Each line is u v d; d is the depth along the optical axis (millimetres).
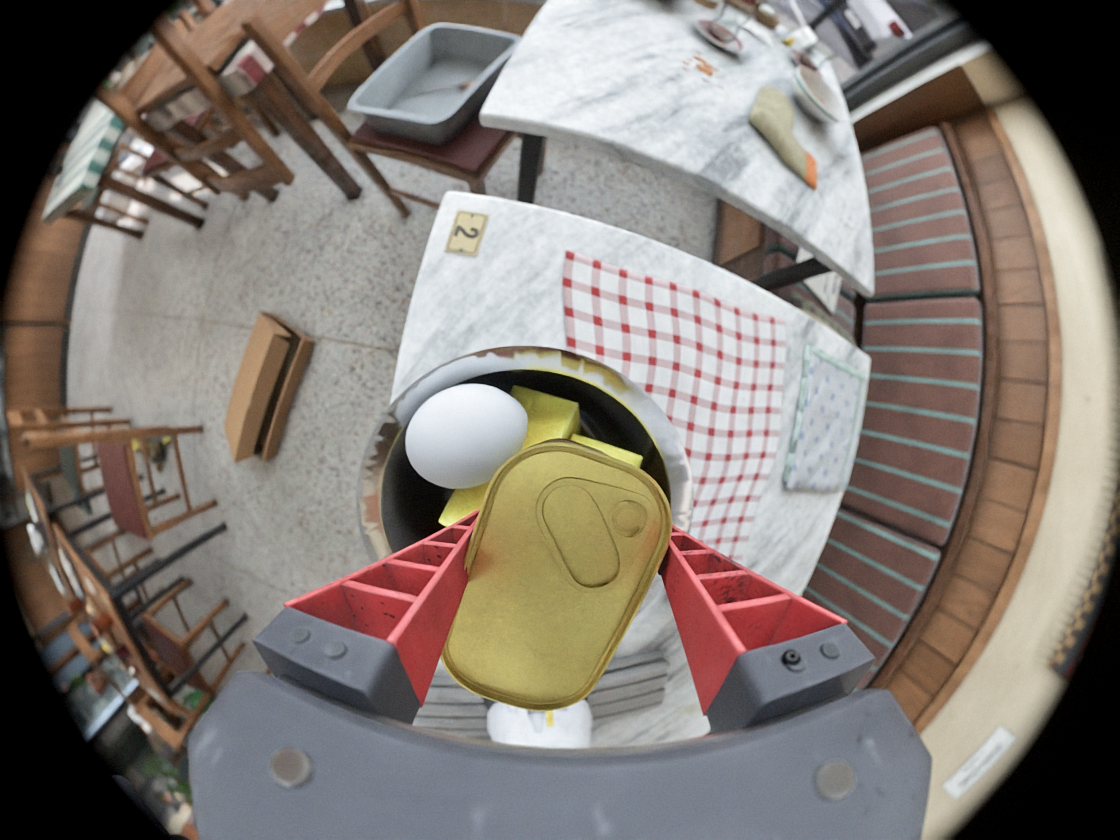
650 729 439
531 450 90
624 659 383
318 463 988
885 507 552
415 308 288
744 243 819
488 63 460
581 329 313
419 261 948
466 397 172
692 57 271
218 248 765
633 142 289
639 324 321
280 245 837
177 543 882
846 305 700
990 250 243
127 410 723
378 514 199
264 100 280
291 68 209
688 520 216
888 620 435
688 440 348
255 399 754
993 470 285
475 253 288
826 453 379
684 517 217
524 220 290
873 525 578
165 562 534
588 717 313
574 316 310
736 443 359
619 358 323
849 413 379
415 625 54
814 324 357
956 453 374
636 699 359
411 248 936
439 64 447
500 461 179
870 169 542
